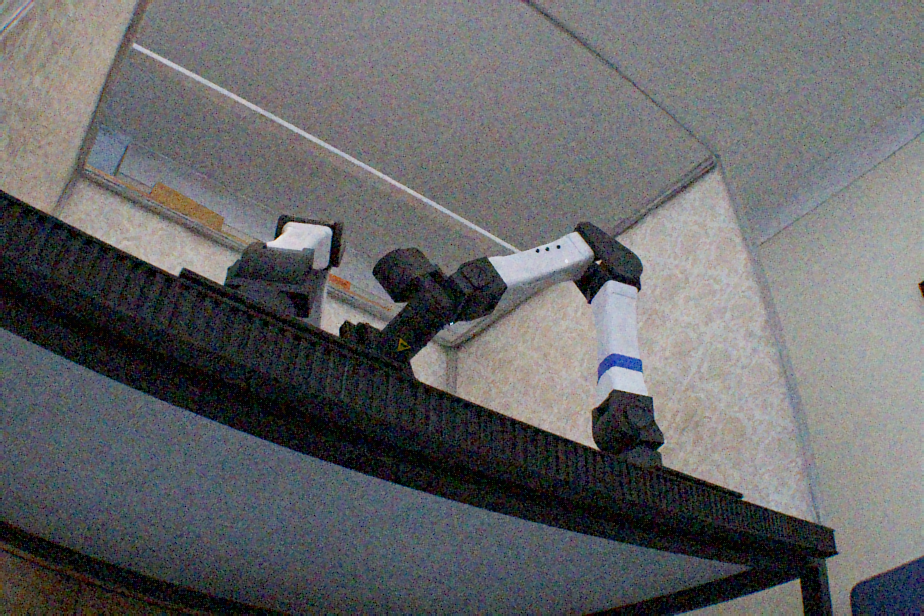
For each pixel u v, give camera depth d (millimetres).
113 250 391
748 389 1216
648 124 2357
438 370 2117
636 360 921
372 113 2360
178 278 415
